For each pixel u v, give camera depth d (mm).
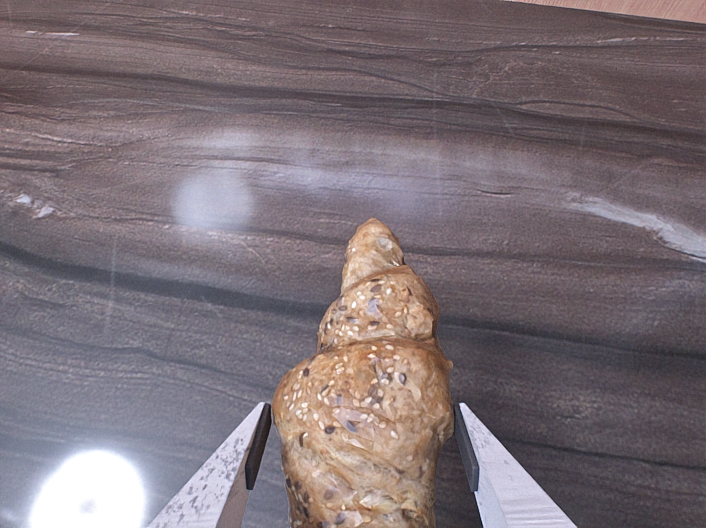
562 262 352
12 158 405
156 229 371
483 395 309
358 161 398
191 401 310
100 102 434
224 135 413
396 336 168
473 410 305
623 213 371
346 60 454
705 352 320
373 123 417
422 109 424
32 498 285
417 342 169
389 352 160
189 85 442
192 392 313
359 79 442
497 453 143
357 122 418
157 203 382
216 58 458
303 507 154
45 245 365
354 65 451
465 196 380
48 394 313
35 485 288
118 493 286
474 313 335
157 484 288
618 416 302
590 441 295
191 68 452
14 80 448
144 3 498
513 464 138
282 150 405
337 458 149
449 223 369
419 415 155
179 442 299
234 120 421
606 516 276
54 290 348
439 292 343
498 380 313
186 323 335
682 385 310
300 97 433
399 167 395
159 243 365
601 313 333
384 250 196
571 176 388
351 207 377
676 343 323
